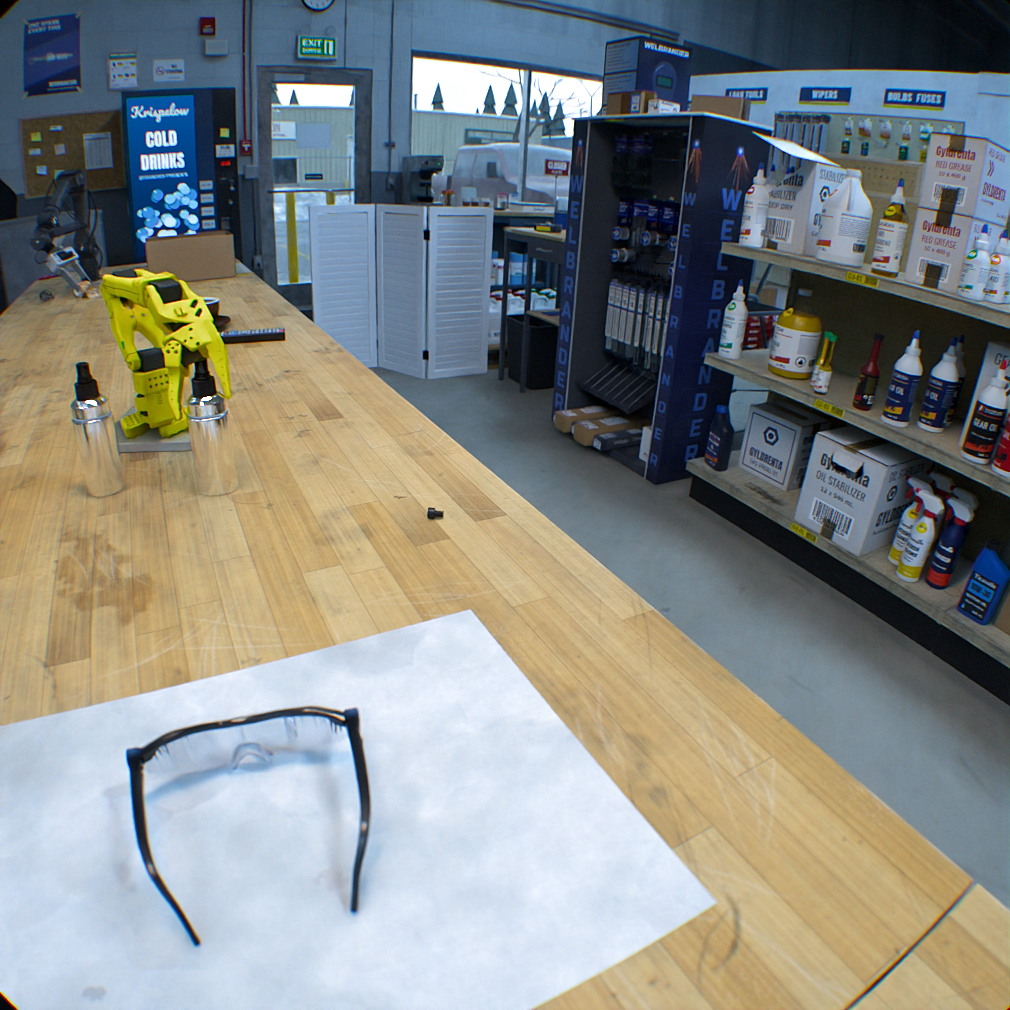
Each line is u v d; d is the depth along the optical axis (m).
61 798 0.375
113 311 0.810
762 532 2.350
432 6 4.996
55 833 0.351
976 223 1.487
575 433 3.016
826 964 0.310
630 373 3.043
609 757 0.453
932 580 1.804
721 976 0.308
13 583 0.581
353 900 0.336
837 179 1.942
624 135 2.625
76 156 4.235
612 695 0.510
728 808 0.414
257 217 5.177
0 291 3.082
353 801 0.407
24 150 4.009
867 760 1.434
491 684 0.515
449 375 3.967
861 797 0.418
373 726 0.468
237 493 0.780
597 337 3.146
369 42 4.917
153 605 0.573
